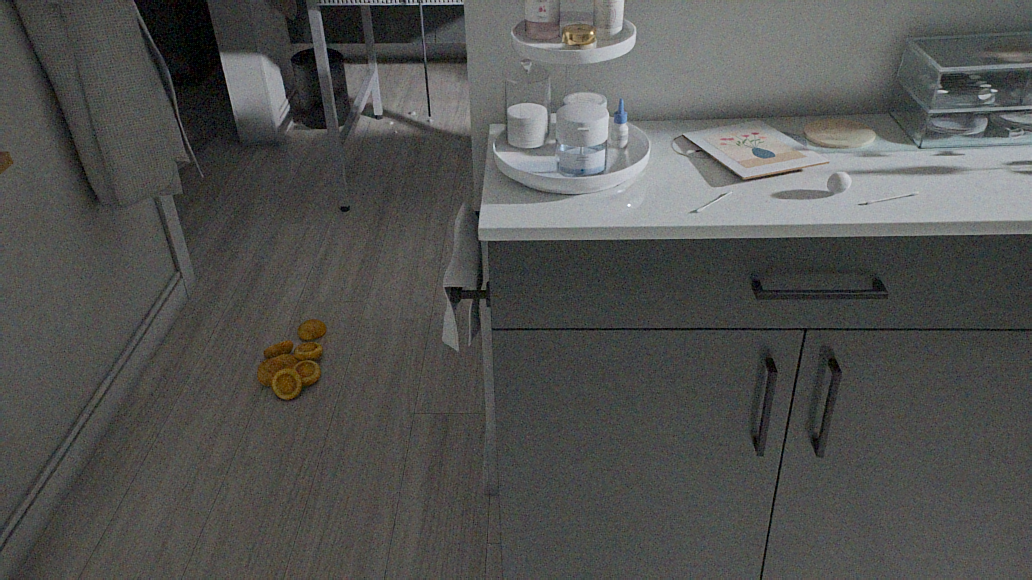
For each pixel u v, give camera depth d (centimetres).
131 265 224.5
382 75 406.6
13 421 177.6
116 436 209.3
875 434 132.2
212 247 280.4
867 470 136.2
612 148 127.8
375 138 348.2
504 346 125.7
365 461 199.1
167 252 245.1
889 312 120.3
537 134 126.8
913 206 115.0
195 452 203.7
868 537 144.0
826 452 134.5
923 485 137.3
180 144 203.6
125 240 221.6
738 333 123.1
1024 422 129.8
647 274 118.2
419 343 235.2
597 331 123.7
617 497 141.5
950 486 137.2
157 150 200.7
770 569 149.1
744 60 135.7
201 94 389.7
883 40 133.8
